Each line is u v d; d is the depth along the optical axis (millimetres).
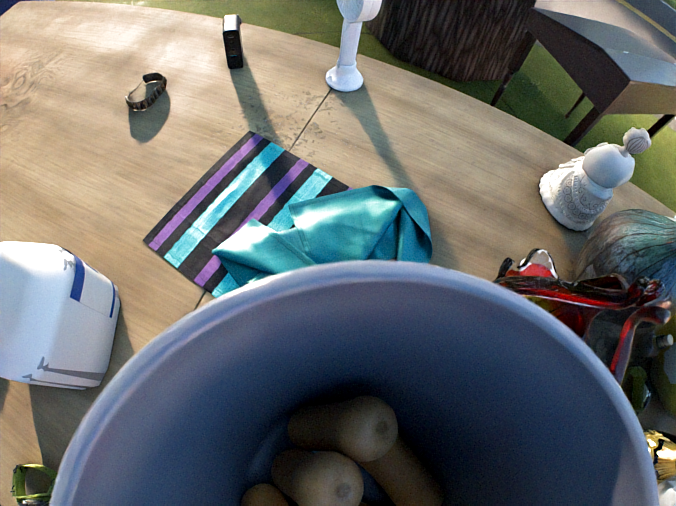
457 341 205
